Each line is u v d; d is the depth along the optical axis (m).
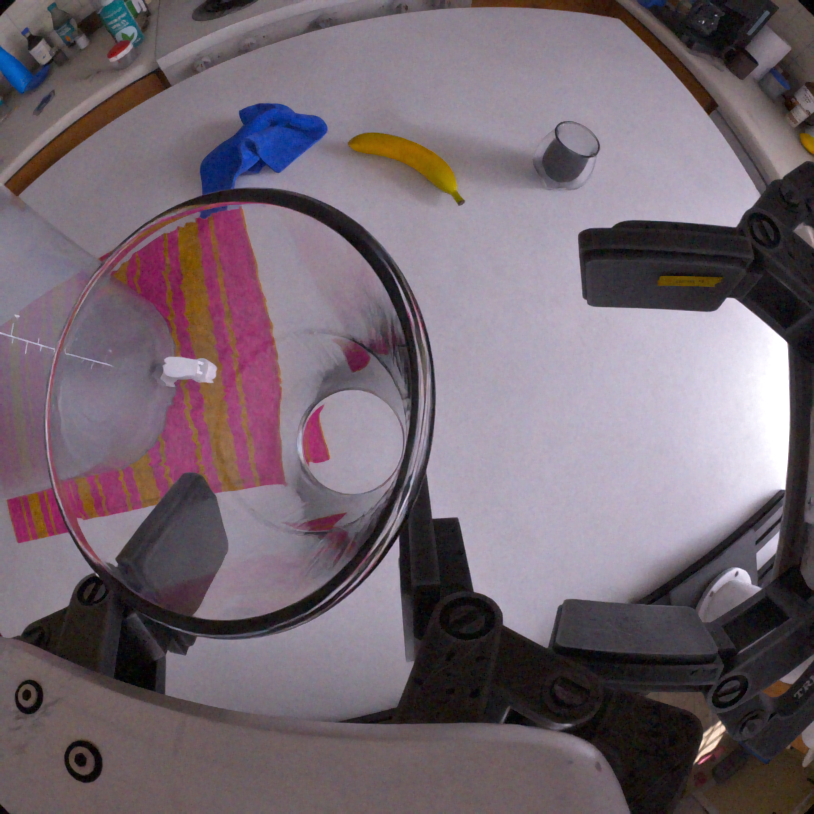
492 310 0.458
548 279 0.463
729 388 0.465
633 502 0.450
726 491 0.456
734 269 0.059
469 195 0.467
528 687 0.051
